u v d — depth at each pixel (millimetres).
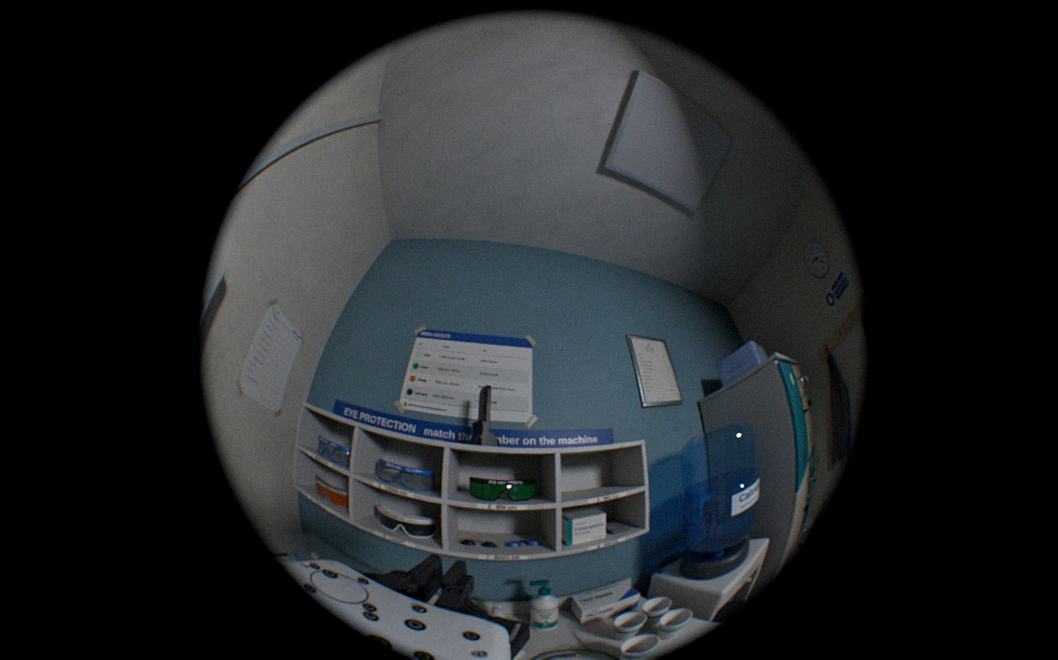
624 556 380
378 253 851
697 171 535
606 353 789
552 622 156
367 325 645
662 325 964
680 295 1198
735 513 202
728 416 553
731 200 601
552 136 563
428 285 803
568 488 500
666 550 379
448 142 546
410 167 609
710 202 676
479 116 457
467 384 621
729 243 859
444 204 827
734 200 590
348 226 539
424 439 366
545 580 270
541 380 679
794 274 559
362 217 611
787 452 217
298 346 387
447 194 782
